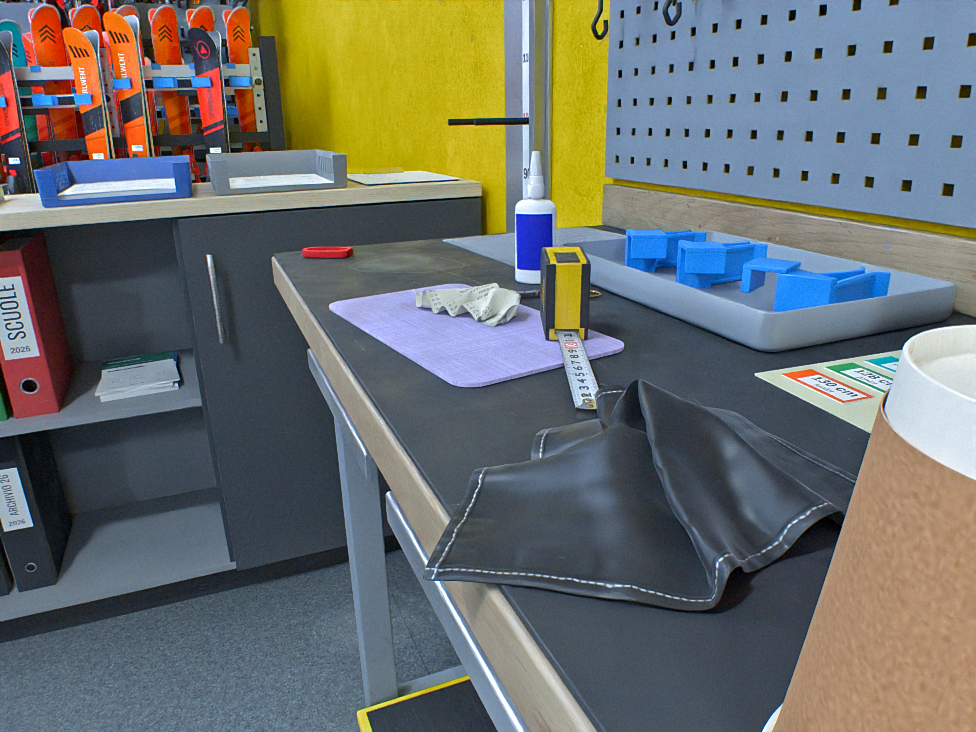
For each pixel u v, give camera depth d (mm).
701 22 774
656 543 245
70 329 1559
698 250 586
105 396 1354
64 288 1529
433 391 410
